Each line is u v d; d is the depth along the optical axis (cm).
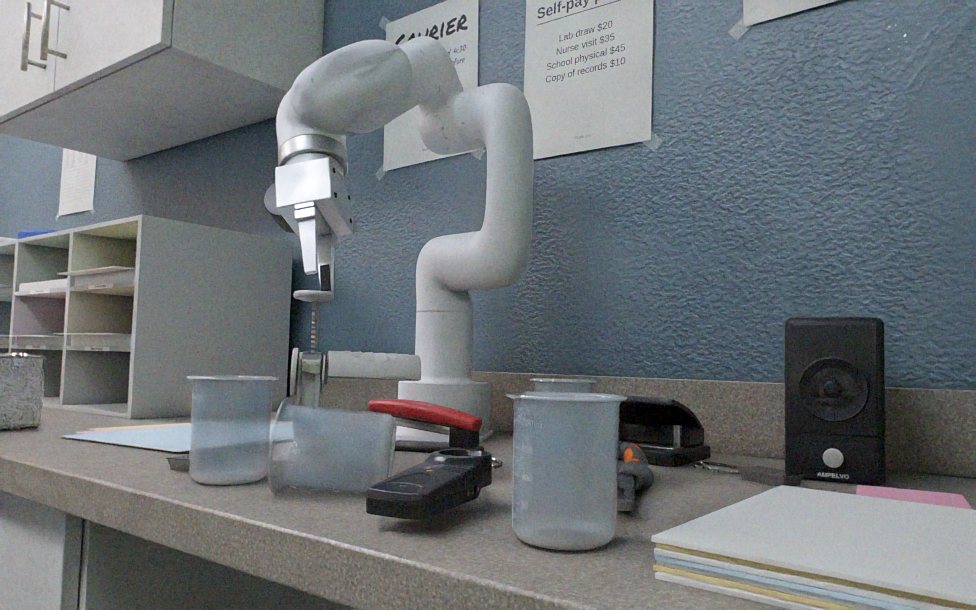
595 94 104.0
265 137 151.9
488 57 116.9
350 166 135.2
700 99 94.8
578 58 106.1
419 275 98.4
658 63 98.7
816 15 86.7
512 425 106.8
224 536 48.4
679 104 96.5
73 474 62.4
